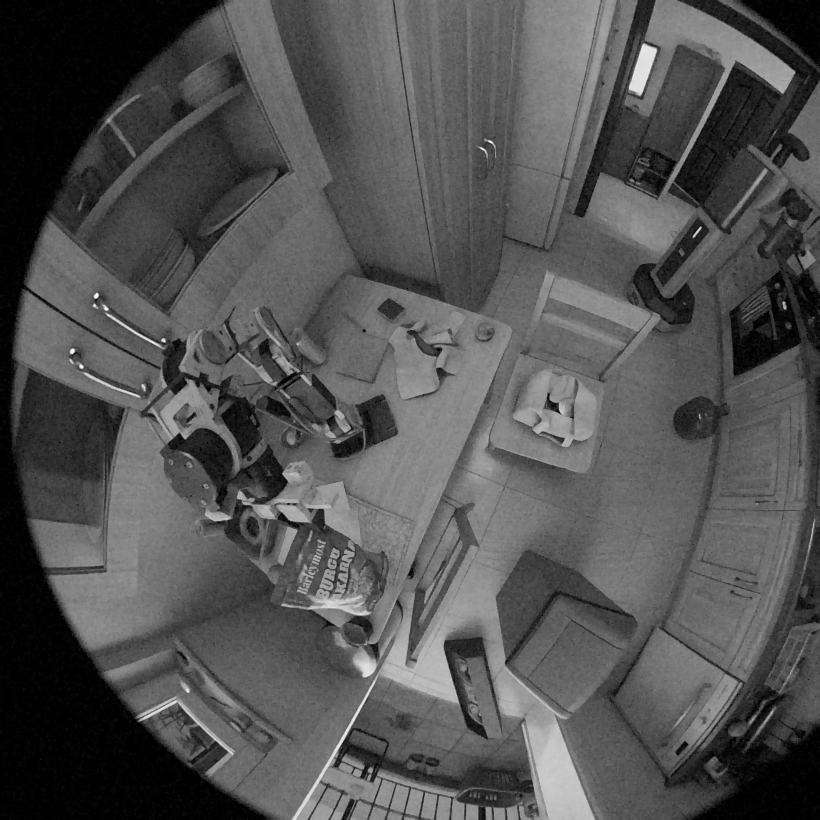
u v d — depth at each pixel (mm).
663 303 1497
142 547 285
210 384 178
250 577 808
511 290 1775
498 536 1331
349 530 647
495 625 1172
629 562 1271
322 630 735
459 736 863
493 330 798
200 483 143
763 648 369
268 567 593
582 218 2061
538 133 1025
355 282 891
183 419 178
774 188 505
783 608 397
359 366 785
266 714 291
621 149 1989
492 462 1448
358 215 698
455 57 293
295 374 464
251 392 697
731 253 1514
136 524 165
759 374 1098
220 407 192
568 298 807
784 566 519
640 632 1116
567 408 954
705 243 993
